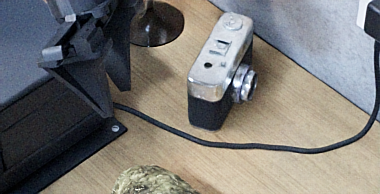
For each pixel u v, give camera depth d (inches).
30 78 36.36
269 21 43.26
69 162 39.69
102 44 31.07
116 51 34.39
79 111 39.10
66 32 30.74
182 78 42.89
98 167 39.68
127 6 33.75
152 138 40.65
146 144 40.44
